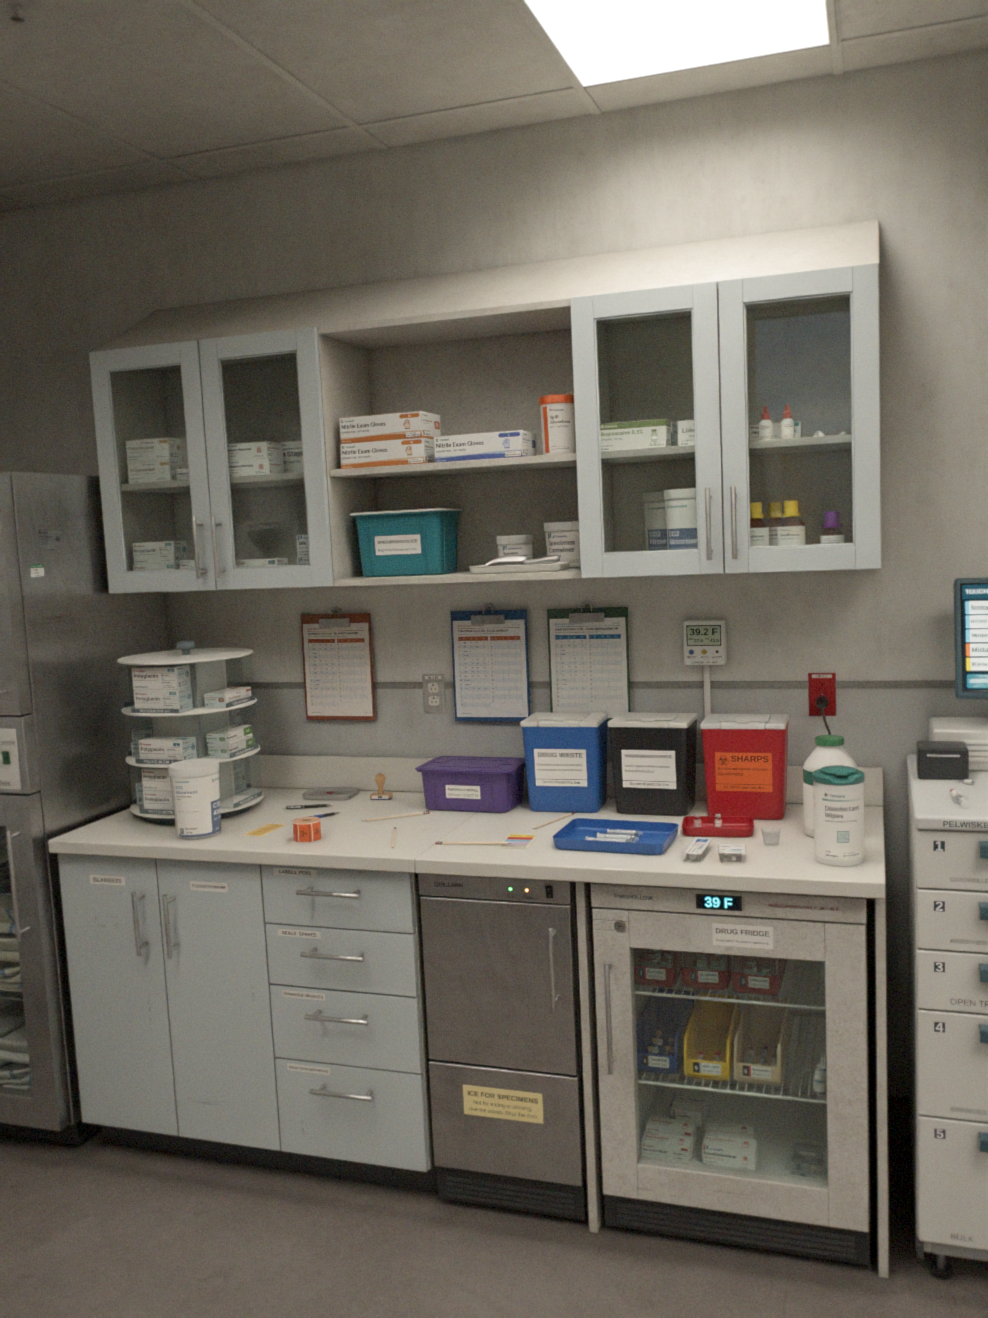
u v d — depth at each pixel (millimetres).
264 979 2878
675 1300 2448
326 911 2797
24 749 2972
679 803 2932
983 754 2665
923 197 2772
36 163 3177
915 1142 2524
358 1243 2697
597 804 3012
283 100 2807
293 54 2545
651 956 2758
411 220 3187
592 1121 2662
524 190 3077
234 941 2893
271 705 3517
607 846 2638
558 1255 2618
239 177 3336
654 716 2981
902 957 3008
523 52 2591
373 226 3224
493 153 3091
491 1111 2737
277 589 3463
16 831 3008
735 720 2870
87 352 3572
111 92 2708
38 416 3659
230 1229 2776
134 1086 3050
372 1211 2823
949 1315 2363
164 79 2648
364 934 2771
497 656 3243
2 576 2921
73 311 3570
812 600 2970
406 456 2977
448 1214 2796
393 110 2907
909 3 2434
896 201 2792
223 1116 2970
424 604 3316
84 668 3195
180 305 3449
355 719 3406
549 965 2597
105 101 2761
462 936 2705
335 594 3403
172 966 2963
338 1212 2825
